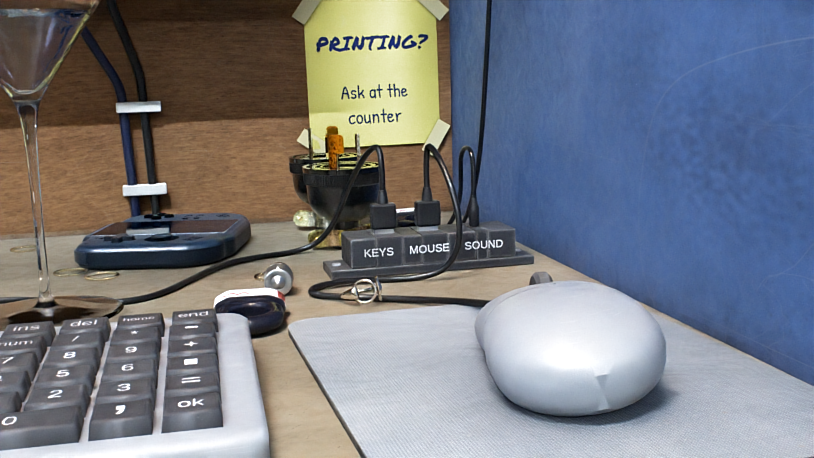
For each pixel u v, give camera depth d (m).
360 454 0.308
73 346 0.362
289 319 0.481
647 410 0.332
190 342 0.362
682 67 0.442
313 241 0.649
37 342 0.365
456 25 0.782
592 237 0.552
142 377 0.331
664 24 0.455
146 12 0.737
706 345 0.406
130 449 0.286
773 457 0.291
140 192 0.746
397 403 0.346
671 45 0.450
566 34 0.568
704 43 0.423
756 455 0.293
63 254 0.671
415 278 0.556
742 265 0.406
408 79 0.796
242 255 0.651
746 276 0.403
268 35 0.763
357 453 0.312
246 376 0.343
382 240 0.570
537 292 0.356
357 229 0.663
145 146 0.745
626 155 0.503
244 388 0.332
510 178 0.680
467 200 0.785
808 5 0.353
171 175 0.761
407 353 0.406
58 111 0.732
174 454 0.287
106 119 0.742
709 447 0.299
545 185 0.617
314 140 0.782
